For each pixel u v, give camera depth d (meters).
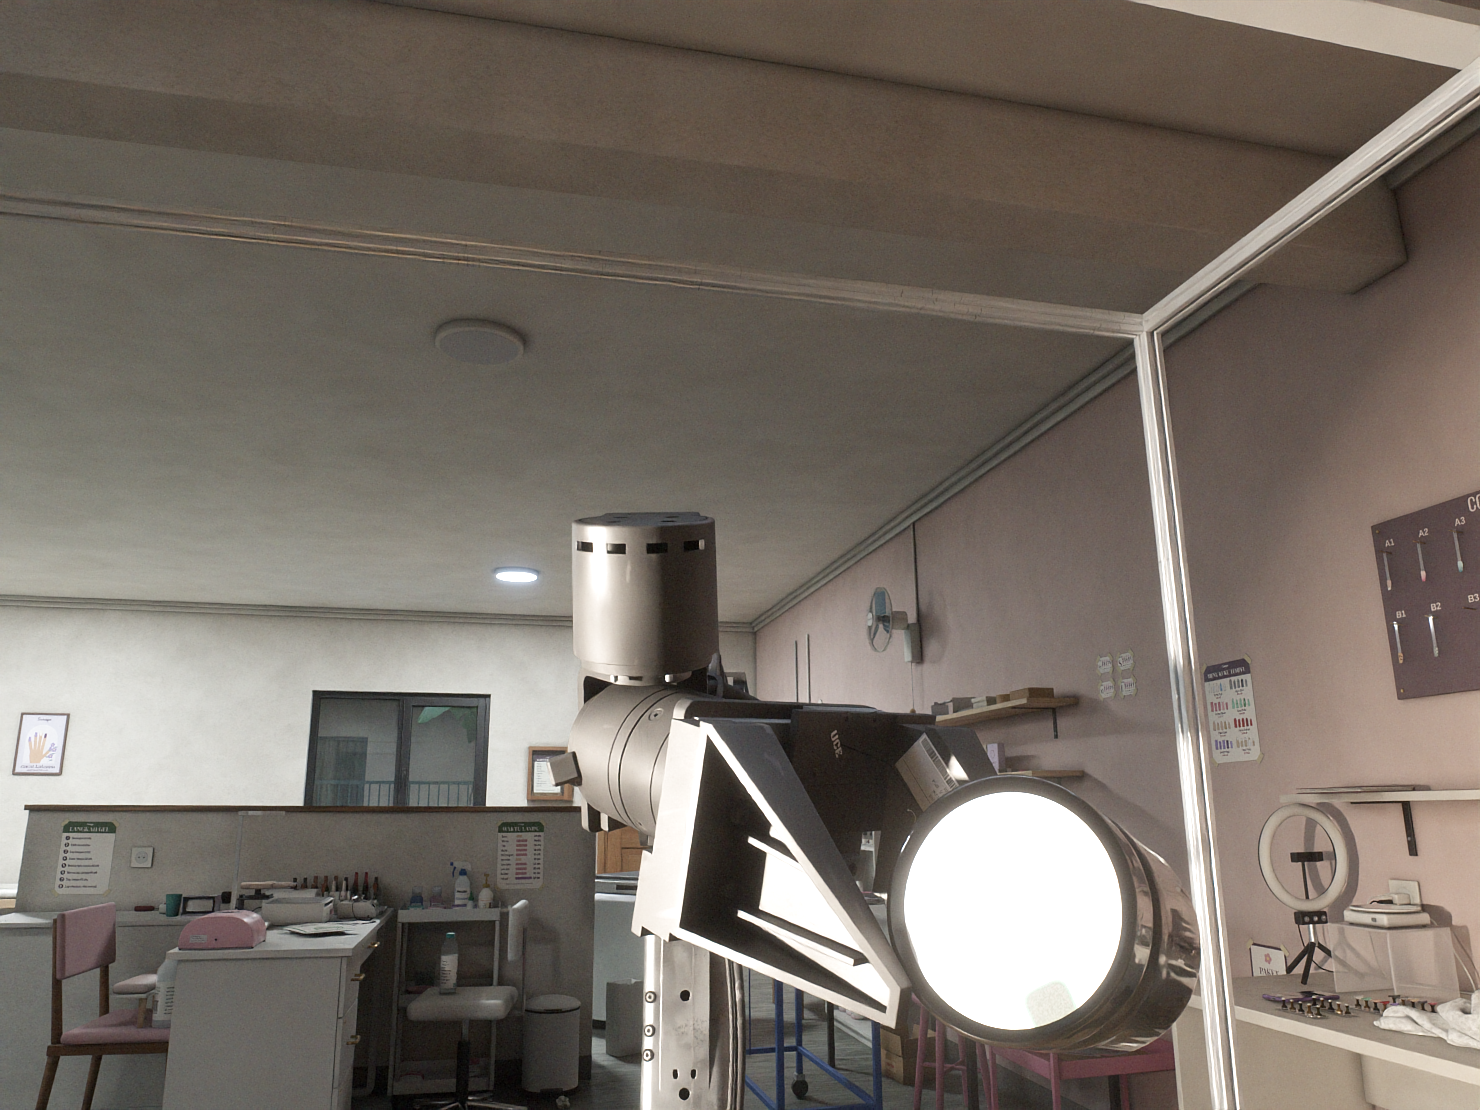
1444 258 2.413
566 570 6.935
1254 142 2.486
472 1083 4.101
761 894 0.314
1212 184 2.422
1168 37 2.143
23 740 7.476
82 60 1.867
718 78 2.173
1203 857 0.918
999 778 0.282
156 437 4.415
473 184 2.645
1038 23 2.105
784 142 2.172
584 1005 4.614
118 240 2.880
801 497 5.346
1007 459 4.559
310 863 4.497
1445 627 2.350
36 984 3.810
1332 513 2.718
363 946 3.604
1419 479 2.455
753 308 3.323
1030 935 0.260
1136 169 2.378
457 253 0.890
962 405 4.135
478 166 2.127
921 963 0.273
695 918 0.312
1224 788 3.076
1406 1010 1.891
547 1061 4.265
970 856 0.278
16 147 2.467
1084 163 2.346
